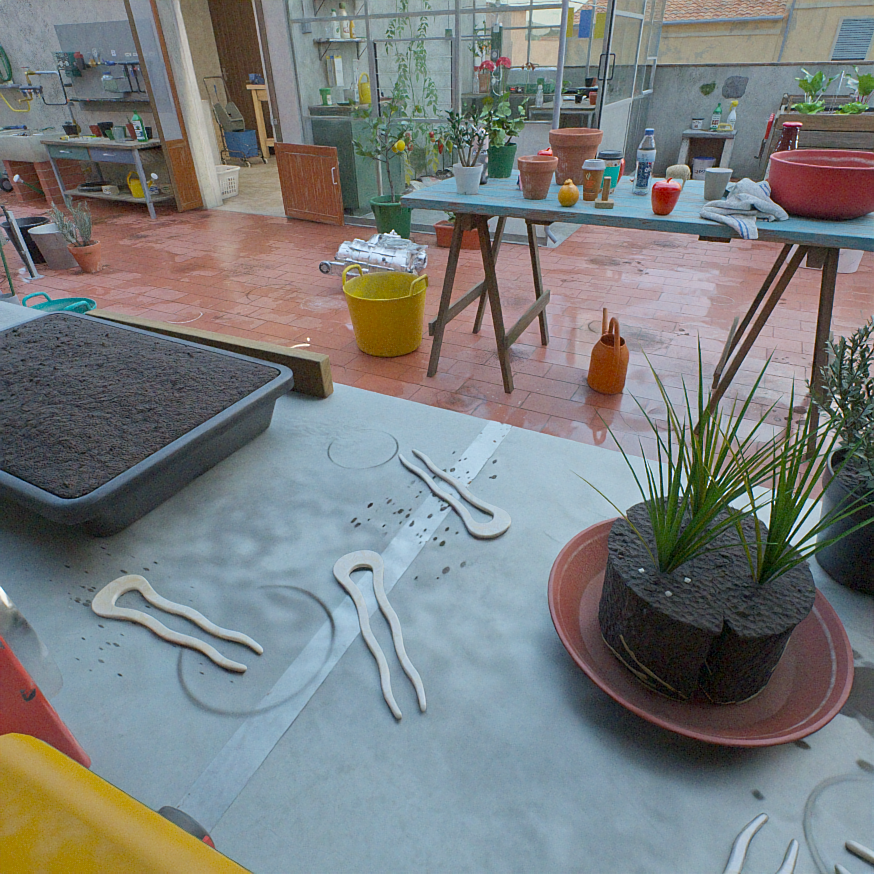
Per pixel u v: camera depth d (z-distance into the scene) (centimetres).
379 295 288.4
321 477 50.4
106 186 546.0
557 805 28.1
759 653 29.3
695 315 307.1
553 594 35.8
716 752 30.1
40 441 43.9
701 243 419.9
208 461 50.4
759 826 26.8
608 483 48.9
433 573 40.8
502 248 419.7
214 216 524.9
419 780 29.2
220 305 334.4
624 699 29.9
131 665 35.1
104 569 41.8
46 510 39.2
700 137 593.8
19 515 47.0
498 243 264.1
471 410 230.2
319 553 42.7
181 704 32.9
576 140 208.9
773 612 29.0
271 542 43.8
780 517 26.7
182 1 793.8
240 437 53.1
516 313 314.8
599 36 551.5
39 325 64.8
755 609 29.3
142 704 33.0
